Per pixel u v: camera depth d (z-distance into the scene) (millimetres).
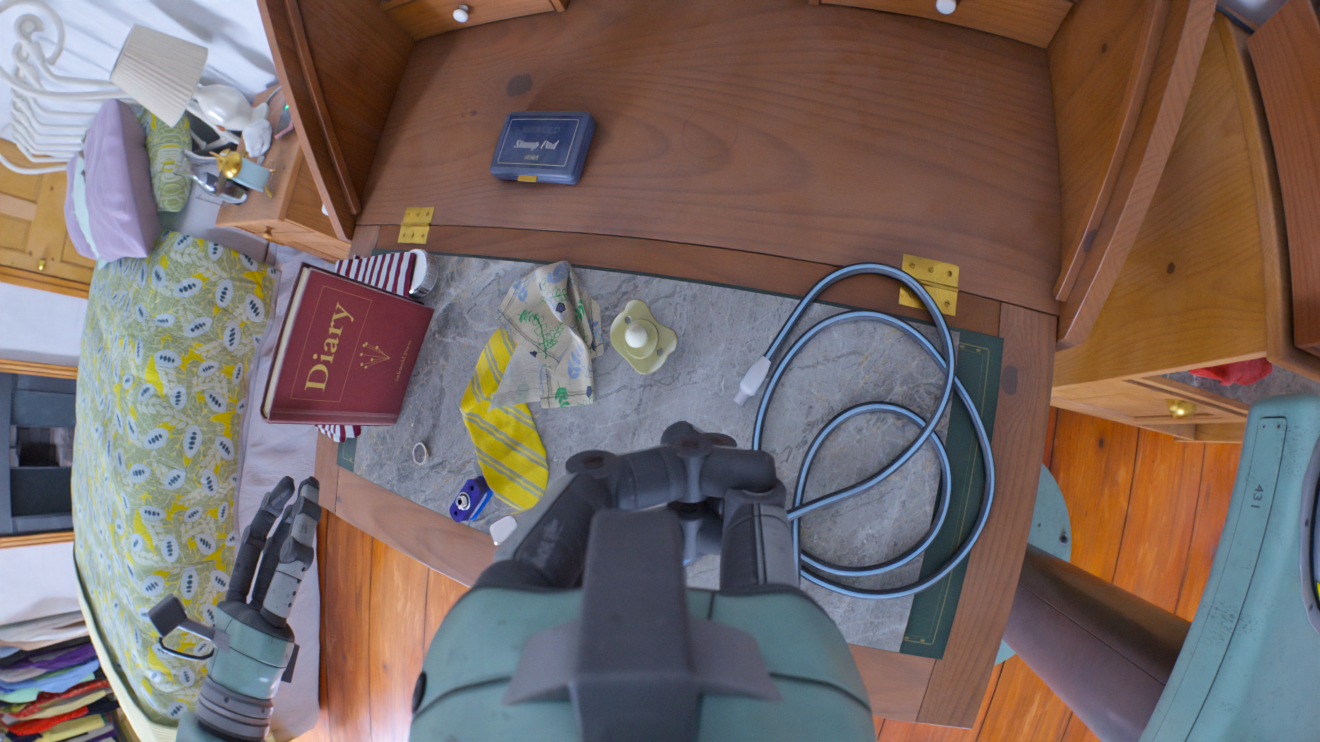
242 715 201
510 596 79
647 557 62
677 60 389
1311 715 117
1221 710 156
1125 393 583
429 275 416
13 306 1025
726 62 377
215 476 957
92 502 845
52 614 1227
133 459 765
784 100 362
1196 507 781
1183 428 748
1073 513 890
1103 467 875
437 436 417
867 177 342
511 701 59
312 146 393
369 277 446
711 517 156
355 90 424
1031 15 276
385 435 435
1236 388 431
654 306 373
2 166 814
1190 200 344
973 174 320
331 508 458
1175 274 380
